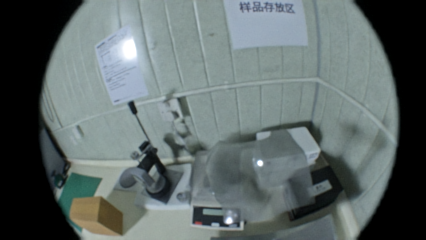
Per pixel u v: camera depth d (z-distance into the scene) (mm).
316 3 282
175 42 398
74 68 373
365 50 173
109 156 690
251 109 544
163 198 463
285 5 320
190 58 432
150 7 316
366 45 160
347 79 295
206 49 418
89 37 318
